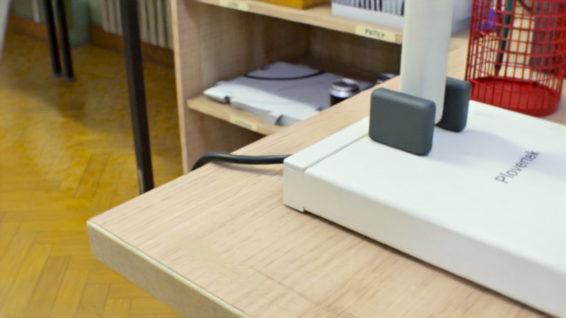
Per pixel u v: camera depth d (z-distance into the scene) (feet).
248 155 1.359
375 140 1.255
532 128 1.321
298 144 1.482
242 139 5.902
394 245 1.082
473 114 1.387
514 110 1.620
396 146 1.224
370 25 3.857
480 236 0.965
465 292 0.995
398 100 1.185
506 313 0.948
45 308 4.746
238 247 1.109
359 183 1.107
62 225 5.791
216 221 1.185
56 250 5.434
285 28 5.901
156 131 7.668
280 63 5.793
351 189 1.105
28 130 7.716
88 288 4.971
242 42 5.524
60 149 7.230
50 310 4.727
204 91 5.352
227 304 0.976
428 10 1.131
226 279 1.028
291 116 4.682
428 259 1.043
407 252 1.071
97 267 5.220
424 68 1.179
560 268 0.891
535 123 1.345
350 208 1.119
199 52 5.178
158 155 7.084
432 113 1.162
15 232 5.681
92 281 5.052
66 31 8.976
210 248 1.106
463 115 1.277
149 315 4.692
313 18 4.076
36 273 5.137
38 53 10.587
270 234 1.146
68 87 9.071
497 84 1.826
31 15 11.348
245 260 1.075
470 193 1.075
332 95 4.347
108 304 4.800
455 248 0.999
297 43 6.099
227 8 5.268
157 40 9.236
